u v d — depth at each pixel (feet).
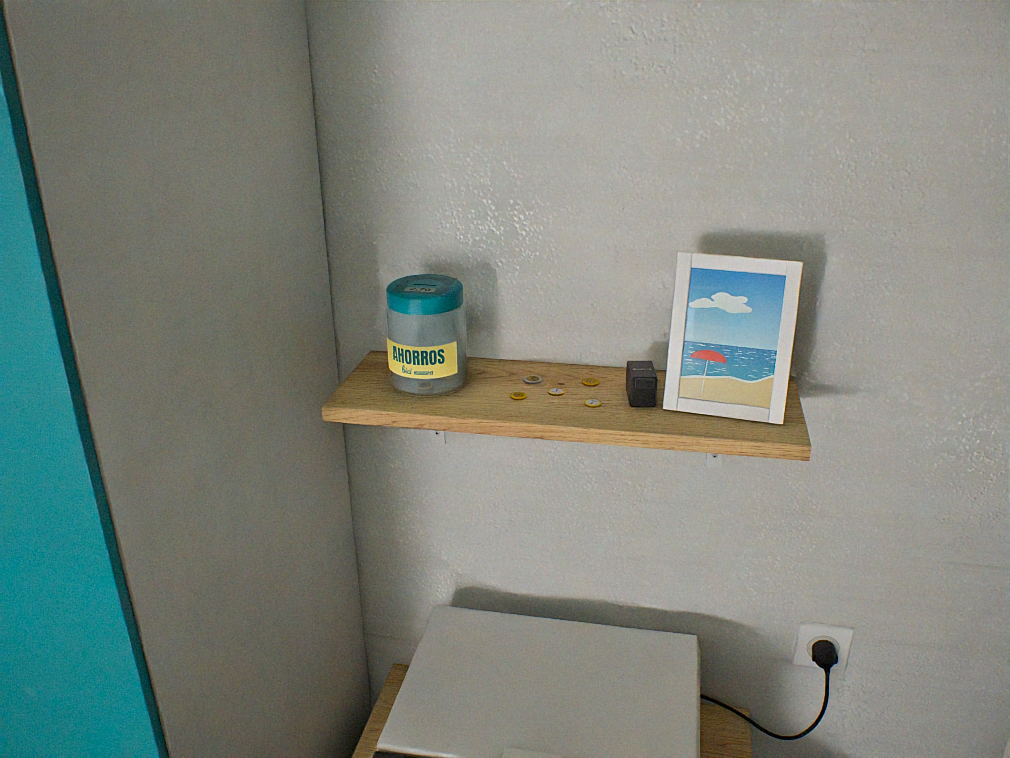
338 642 4.688
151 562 2.876
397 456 4.609
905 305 3.782
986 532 4.134
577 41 3.611
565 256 3.995
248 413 3.494
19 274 2.303
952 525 4.154
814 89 3.506
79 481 2.555
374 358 4.280
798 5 3.394
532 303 4.118
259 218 3.466
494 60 3.706
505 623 4.535
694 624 4.675
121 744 3.016
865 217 3.668
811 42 3.438
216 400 3.234
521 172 3.878
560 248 3.984
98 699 2.941
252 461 3.557
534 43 3.647
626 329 4.079
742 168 3.687
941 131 3.473
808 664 4.609
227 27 3.105
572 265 4.005
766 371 3.573
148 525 2.846
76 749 3.082
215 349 3.201
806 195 3.680
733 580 4.516
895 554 4.275
